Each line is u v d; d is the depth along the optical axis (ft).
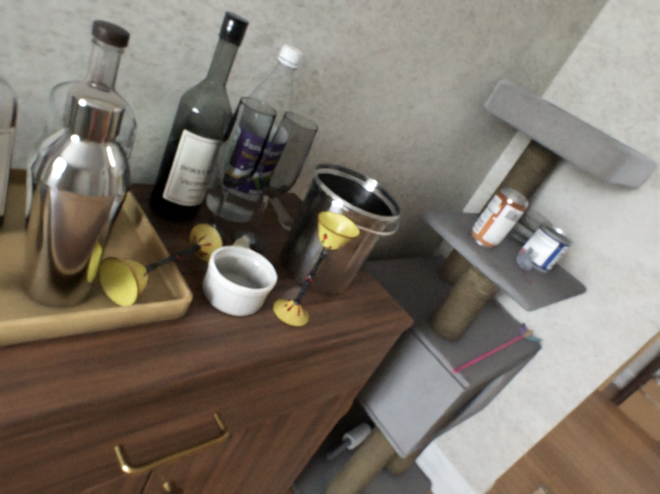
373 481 5.065
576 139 3.118
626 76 3.960
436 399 3.545
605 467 7.342
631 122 3.946
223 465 2.309
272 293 2.183
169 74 2.201
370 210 2.510
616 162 3.042
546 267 3.280
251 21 2.267
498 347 3.915
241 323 1.926
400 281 4.147
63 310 1.557
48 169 1.266
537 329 4.560
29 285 1.506
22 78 1.863
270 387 2.033
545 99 4.433
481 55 3.495
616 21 3.998
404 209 4.324
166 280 1.891
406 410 3.748
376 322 2.371
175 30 2.087
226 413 1.946
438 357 3.522
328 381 2.400
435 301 4.134
